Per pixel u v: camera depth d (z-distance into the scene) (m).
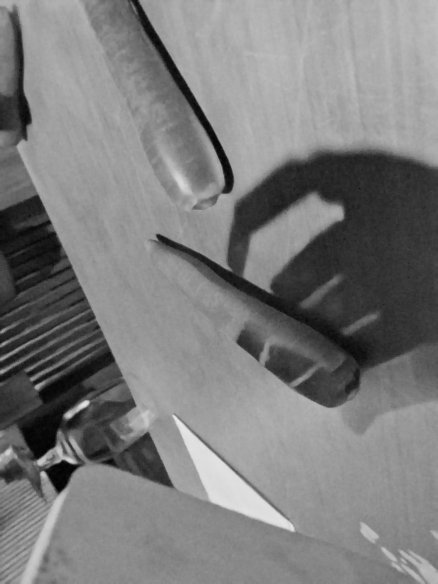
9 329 1.689
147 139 0.208
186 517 0.094
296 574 0.093
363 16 0.131
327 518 0.329
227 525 0.098
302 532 0.386
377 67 0.135
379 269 0.173
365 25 0.132
